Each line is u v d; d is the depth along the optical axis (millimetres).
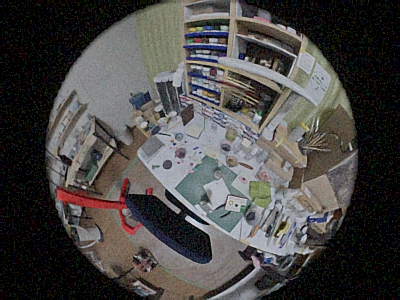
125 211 708
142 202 321
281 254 169
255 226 280
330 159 121
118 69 560
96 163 838
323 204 155
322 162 168
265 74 100
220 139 476
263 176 379
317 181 178
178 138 476
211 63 262
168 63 650
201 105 482
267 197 332
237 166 413
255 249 259
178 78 441
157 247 669
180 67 517
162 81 445
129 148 1252
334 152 101
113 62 420
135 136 1352
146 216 258
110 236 578
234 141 472
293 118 421
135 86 968
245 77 343
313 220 173
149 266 386
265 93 340
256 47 178
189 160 426
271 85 199
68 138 323
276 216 285
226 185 375
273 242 229
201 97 450
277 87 192
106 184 966
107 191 920
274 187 352
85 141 444
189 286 328
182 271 506
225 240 745
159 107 746
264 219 293
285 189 288
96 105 602
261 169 392
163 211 381
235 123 429
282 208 284
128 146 1268
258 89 350
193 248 224
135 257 385
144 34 306
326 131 165
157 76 432
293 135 294
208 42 196
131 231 658
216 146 458
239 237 272
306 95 95
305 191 238
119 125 1125
